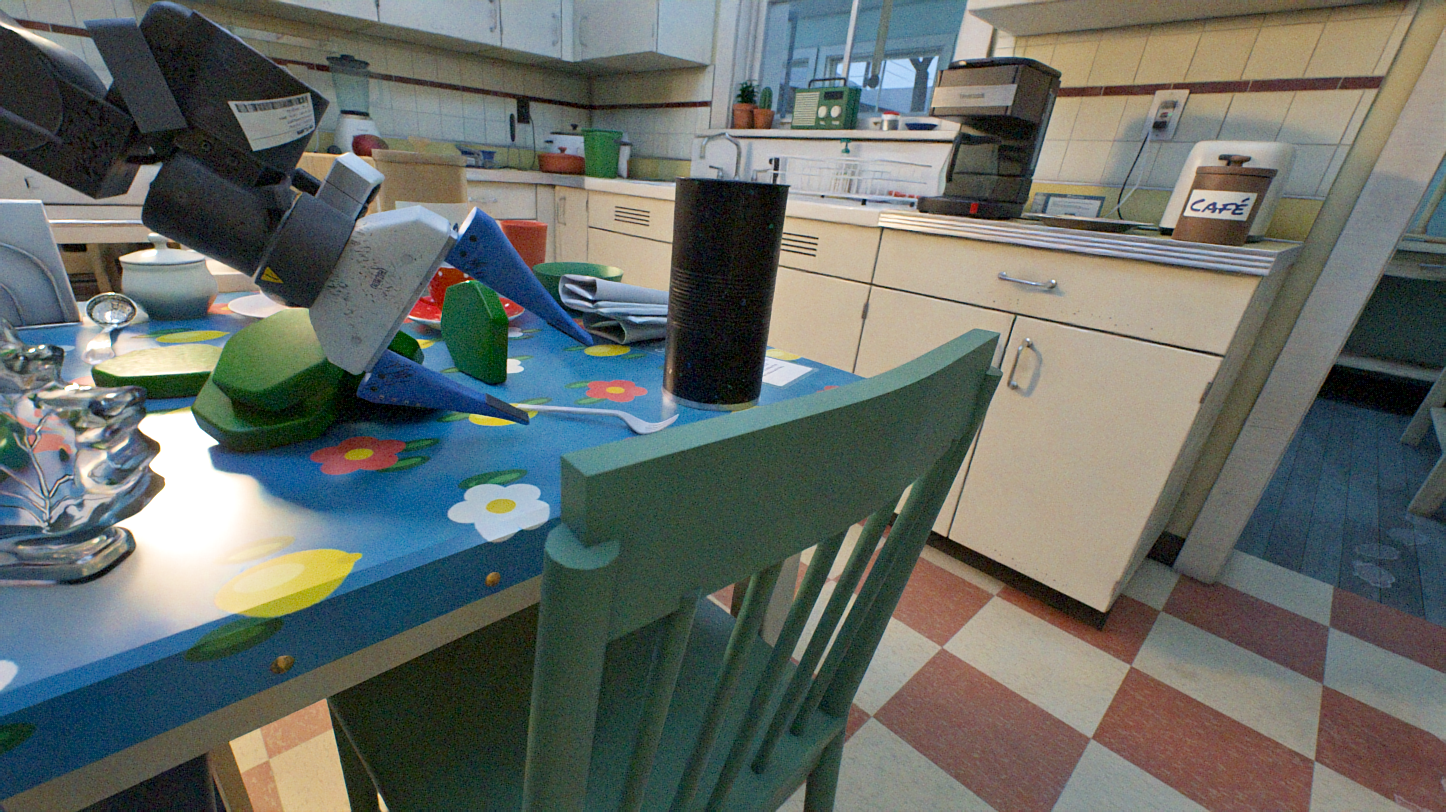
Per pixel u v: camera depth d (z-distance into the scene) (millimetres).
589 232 2521
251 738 1040
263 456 415
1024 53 1729
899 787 1042
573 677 219
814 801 672
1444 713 1292
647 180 2707
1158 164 1563
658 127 2899
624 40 2489
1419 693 1342
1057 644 1405
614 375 628
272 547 323
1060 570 1412
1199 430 1313
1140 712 1234
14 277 615
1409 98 1240
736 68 2500
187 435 436
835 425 270
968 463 1522
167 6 276
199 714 276
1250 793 1080
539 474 419
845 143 2177
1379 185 1294
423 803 509
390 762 541
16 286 618
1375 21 1256
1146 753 1143
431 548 334
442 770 537
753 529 260
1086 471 1325
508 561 368
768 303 536
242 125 295
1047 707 1229
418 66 2645
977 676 1294
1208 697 1286
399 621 331
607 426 505
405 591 327
